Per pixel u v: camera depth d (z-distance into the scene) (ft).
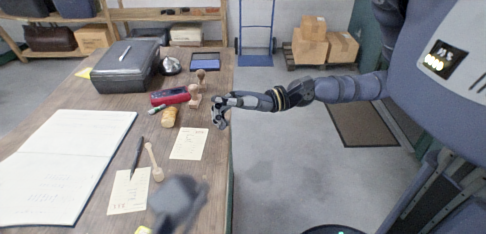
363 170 5.697
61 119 2.327
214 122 1.868
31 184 1.775
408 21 1.375
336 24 10.016
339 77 2.100
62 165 1.910
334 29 10.146
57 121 2.304
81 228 1.572
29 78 8.867
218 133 2.229
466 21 1.071
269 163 5.862
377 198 5.144
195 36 9.270
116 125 2.256
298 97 1.950
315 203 5.077
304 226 4.716
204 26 10.137
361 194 5.224
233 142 6.388
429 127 1.246
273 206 5.031
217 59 3.215
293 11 9.726
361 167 5.762
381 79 2.152
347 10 9.662
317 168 5.748
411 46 1.343
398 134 6.576
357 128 6.740
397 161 5.882
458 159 1.794
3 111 7.419
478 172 1.706
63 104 2.573
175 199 0.446
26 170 1.867
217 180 1.848
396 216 2.440
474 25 1.046
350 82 2.086
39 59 9.991
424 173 2.060
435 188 1.981
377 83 2.144
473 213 1.777
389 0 1.448
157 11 9.246
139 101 2.602
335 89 2.043
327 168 5.747
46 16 8.889
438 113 1.191
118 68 2.576
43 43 9.472
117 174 1.890
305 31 8.364
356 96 2.123
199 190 0.471
